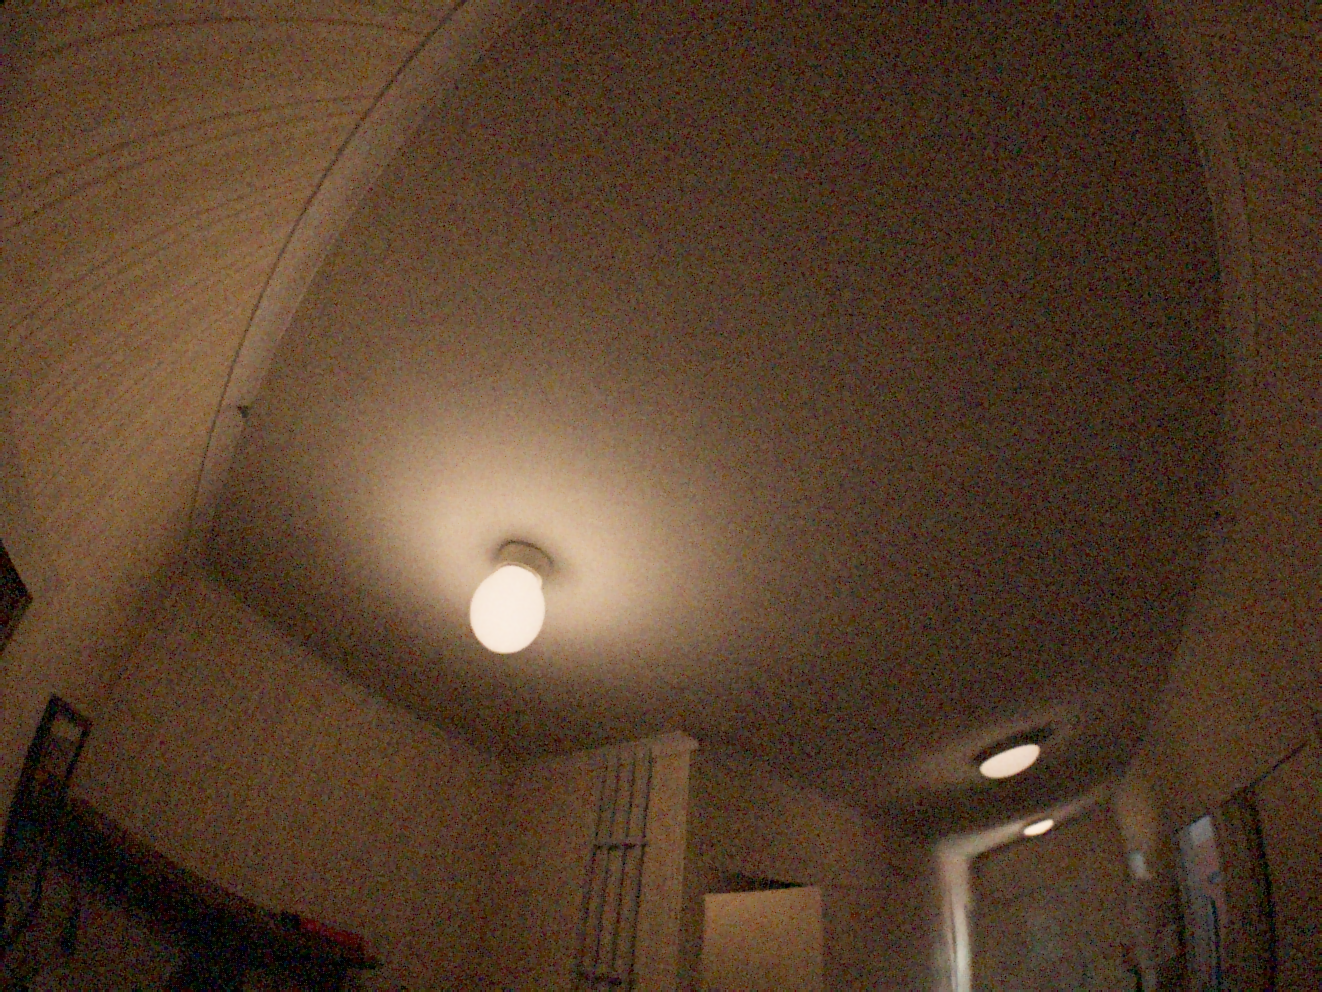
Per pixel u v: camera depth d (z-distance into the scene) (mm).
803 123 410
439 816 1368
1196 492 648
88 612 418
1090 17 239
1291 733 392
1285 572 449
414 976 942
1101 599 866
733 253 511
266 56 173
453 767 1514
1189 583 826
